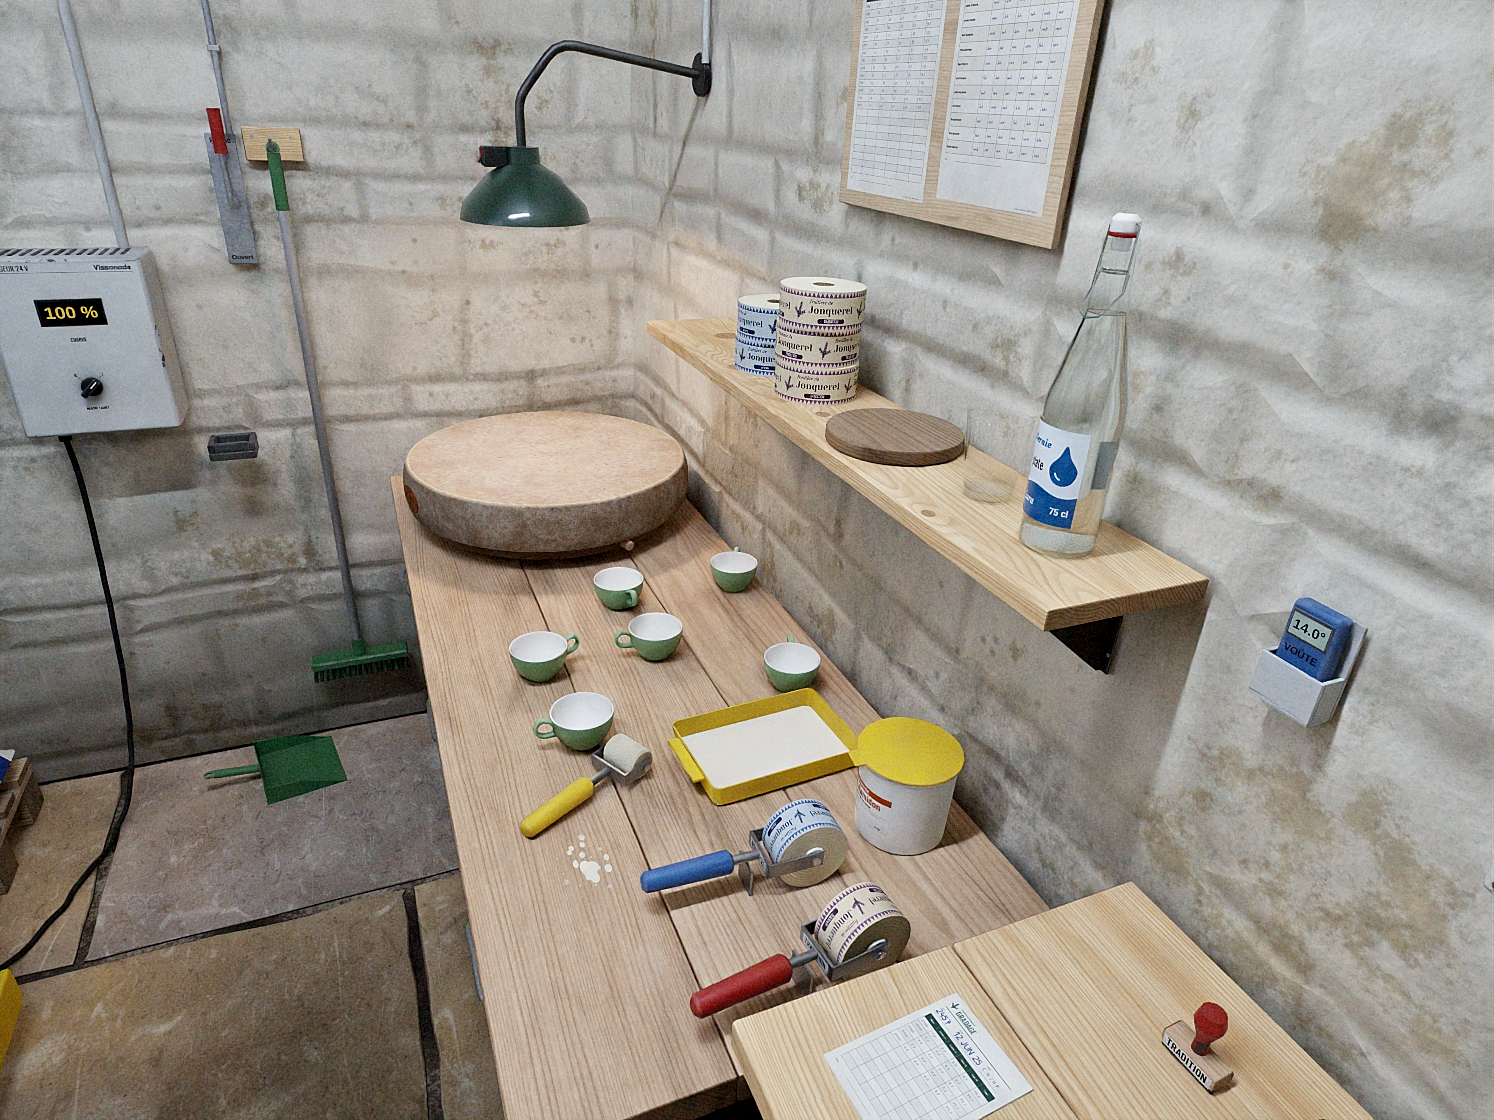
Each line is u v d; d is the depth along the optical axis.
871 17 1.248
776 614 1.765
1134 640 0.986
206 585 2.422
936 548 0.946
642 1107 0.887
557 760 1.346
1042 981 0.875
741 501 2.012
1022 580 0.847
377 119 2.116
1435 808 0.711
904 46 1.188
